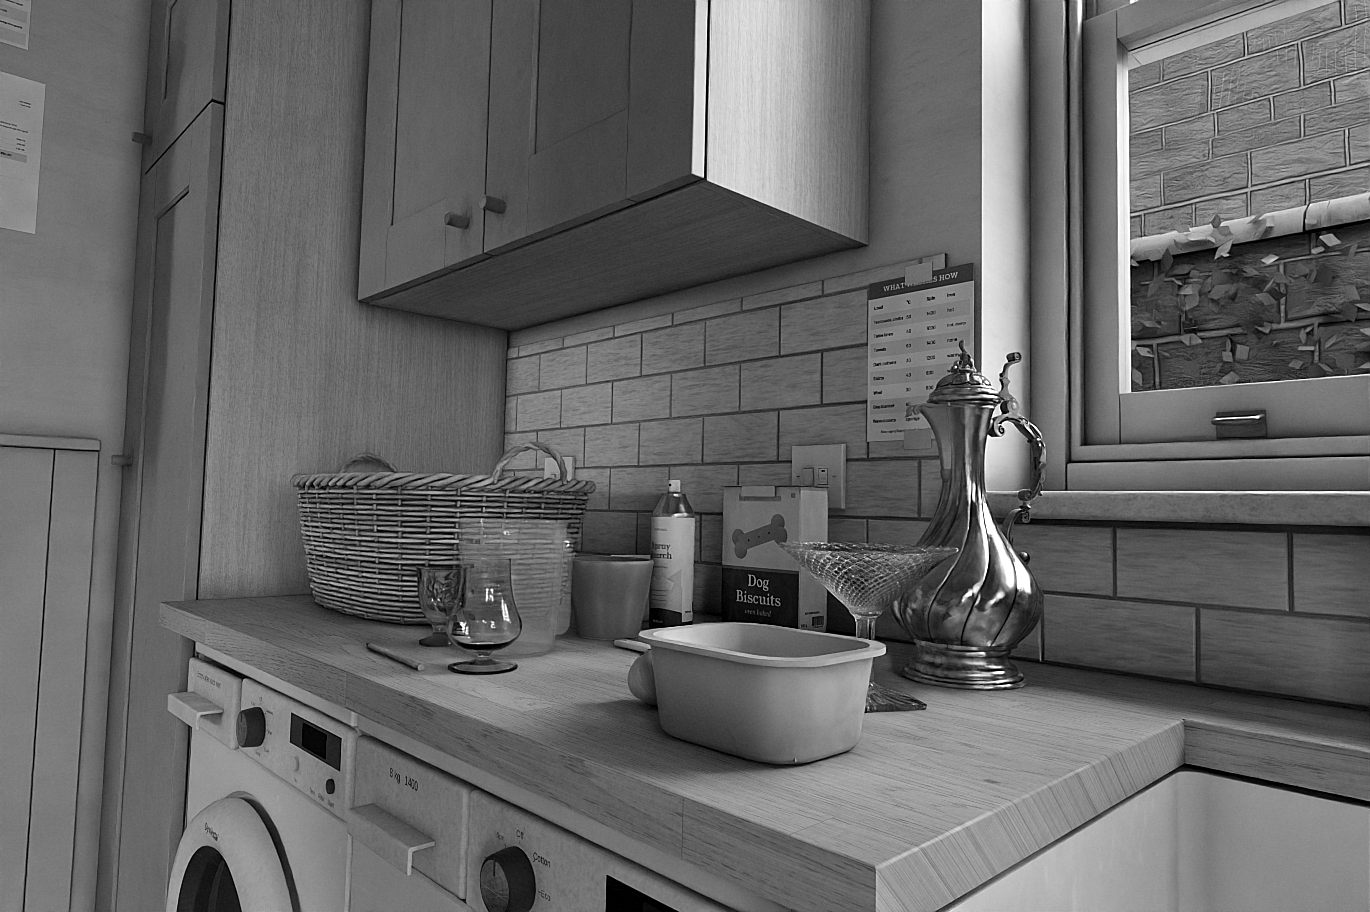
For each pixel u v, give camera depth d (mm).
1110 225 1078
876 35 1160
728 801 474
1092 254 1092
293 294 1476
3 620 1591
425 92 1409
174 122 1571
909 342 1085
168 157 1589
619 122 1018
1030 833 499
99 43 1732
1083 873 554
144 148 1764
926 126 1095
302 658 895
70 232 1689
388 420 1588
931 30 1098
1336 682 755
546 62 1153
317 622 1135
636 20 1006
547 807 657
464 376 1700
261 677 1125
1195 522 849
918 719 674
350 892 911
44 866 1623
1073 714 704
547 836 652
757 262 1239
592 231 1117
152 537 1538
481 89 1261
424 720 700
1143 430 1037
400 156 1464
